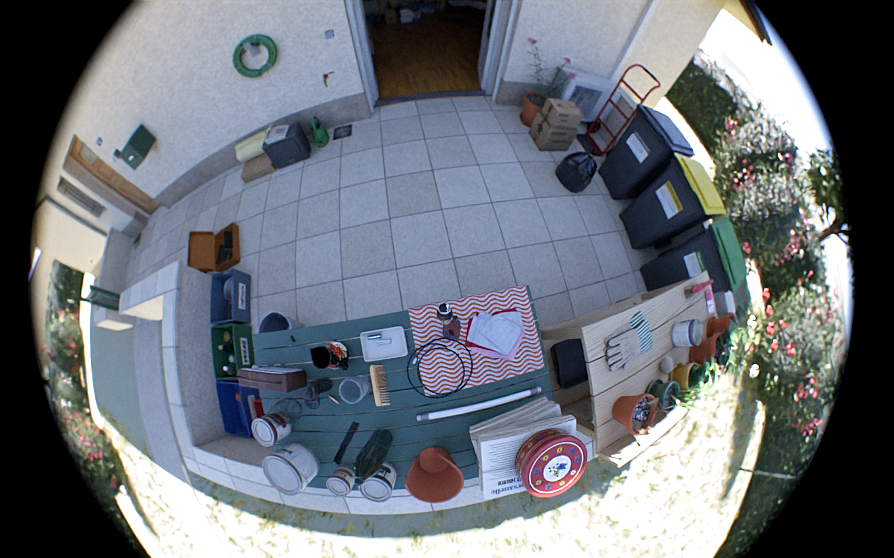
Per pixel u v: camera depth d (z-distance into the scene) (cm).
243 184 179.3
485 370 75.1
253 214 169.3
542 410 62.8
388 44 264.3
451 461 55.3
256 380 54.8
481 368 75.3
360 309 150.7
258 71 101.1
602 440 56.0
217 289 134.3
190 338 96.7
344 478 55.8
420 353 76.2
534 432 51.7
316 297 151.7
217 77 85.4
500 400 70.4
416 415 70.4
